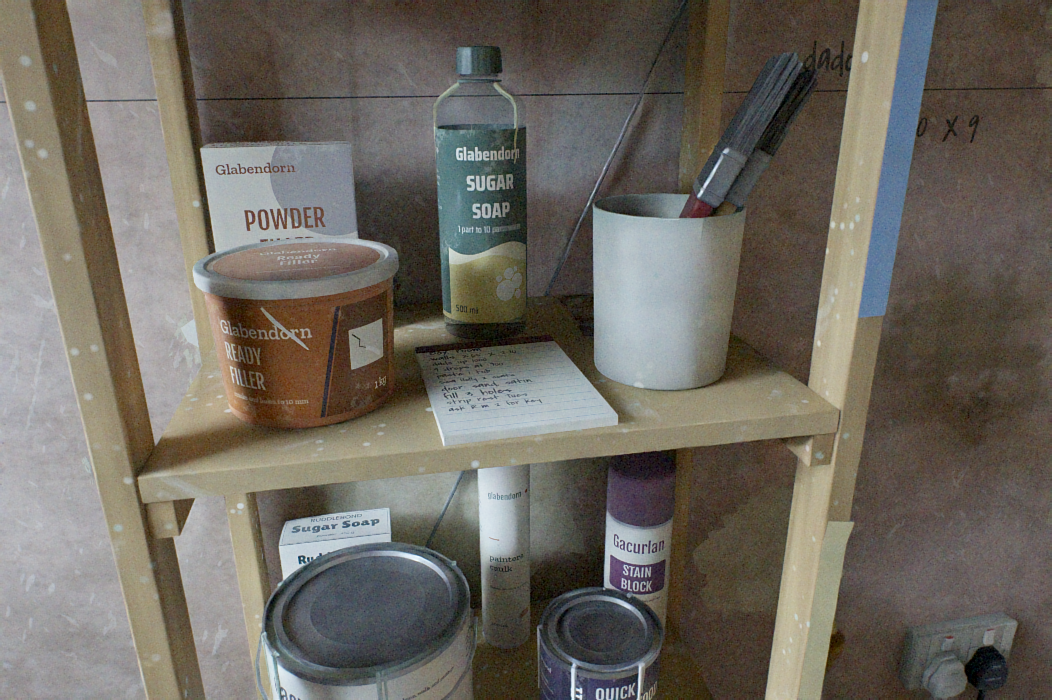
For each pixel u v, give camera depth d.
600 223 0.481
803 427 0.463
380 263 0.444
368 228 0.660
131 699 0.778
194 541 0.730
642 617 0.622
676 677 0.717
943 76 0.714
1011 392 0.863
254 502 0.705
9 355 0.638
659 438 0.445
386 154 0.641
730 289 0.484
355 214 0.571
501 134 0.529
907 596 0.943
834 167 0.725
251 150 0.537
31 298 0.626
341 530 0.694
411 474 0.422
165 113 0.555
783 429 0.460
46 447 0.671
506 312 0.576
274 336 0.419
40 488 0.683
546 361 0.528
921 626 0.962
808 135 0.709
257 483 0.406
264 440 0.431
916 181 0.747
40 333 0.637
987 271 0.800
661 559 0.715
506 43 0.629
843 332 0.456
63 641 0.740
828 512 0.490
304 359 0.426
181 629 0.451
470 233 0.550
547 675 0.599
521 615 0.747
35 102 0.325
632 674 0.571
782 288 0.759
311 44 0.602
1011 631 0.970
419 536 0.777
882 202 0.420
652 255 0.459
